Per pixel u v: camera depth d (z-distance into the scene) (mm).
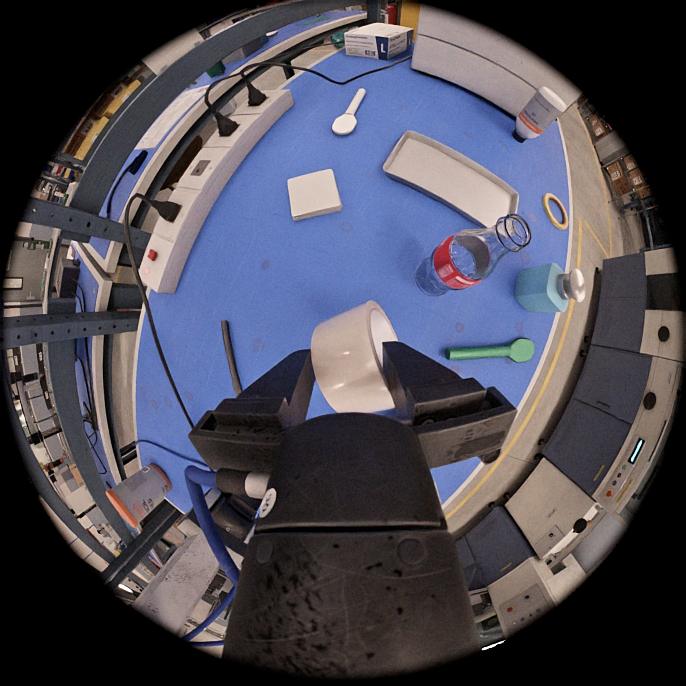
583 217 828
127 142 137
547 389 1045
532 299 205
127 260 355
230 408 82
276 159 251
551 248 226
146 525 592
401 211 248
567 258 224
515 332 250
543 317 242
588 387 769
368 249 258
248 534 172
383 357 154
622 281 537
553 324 242
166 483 328
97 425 349
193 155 483
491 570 586
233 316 281
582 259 895
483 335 256
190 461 315
